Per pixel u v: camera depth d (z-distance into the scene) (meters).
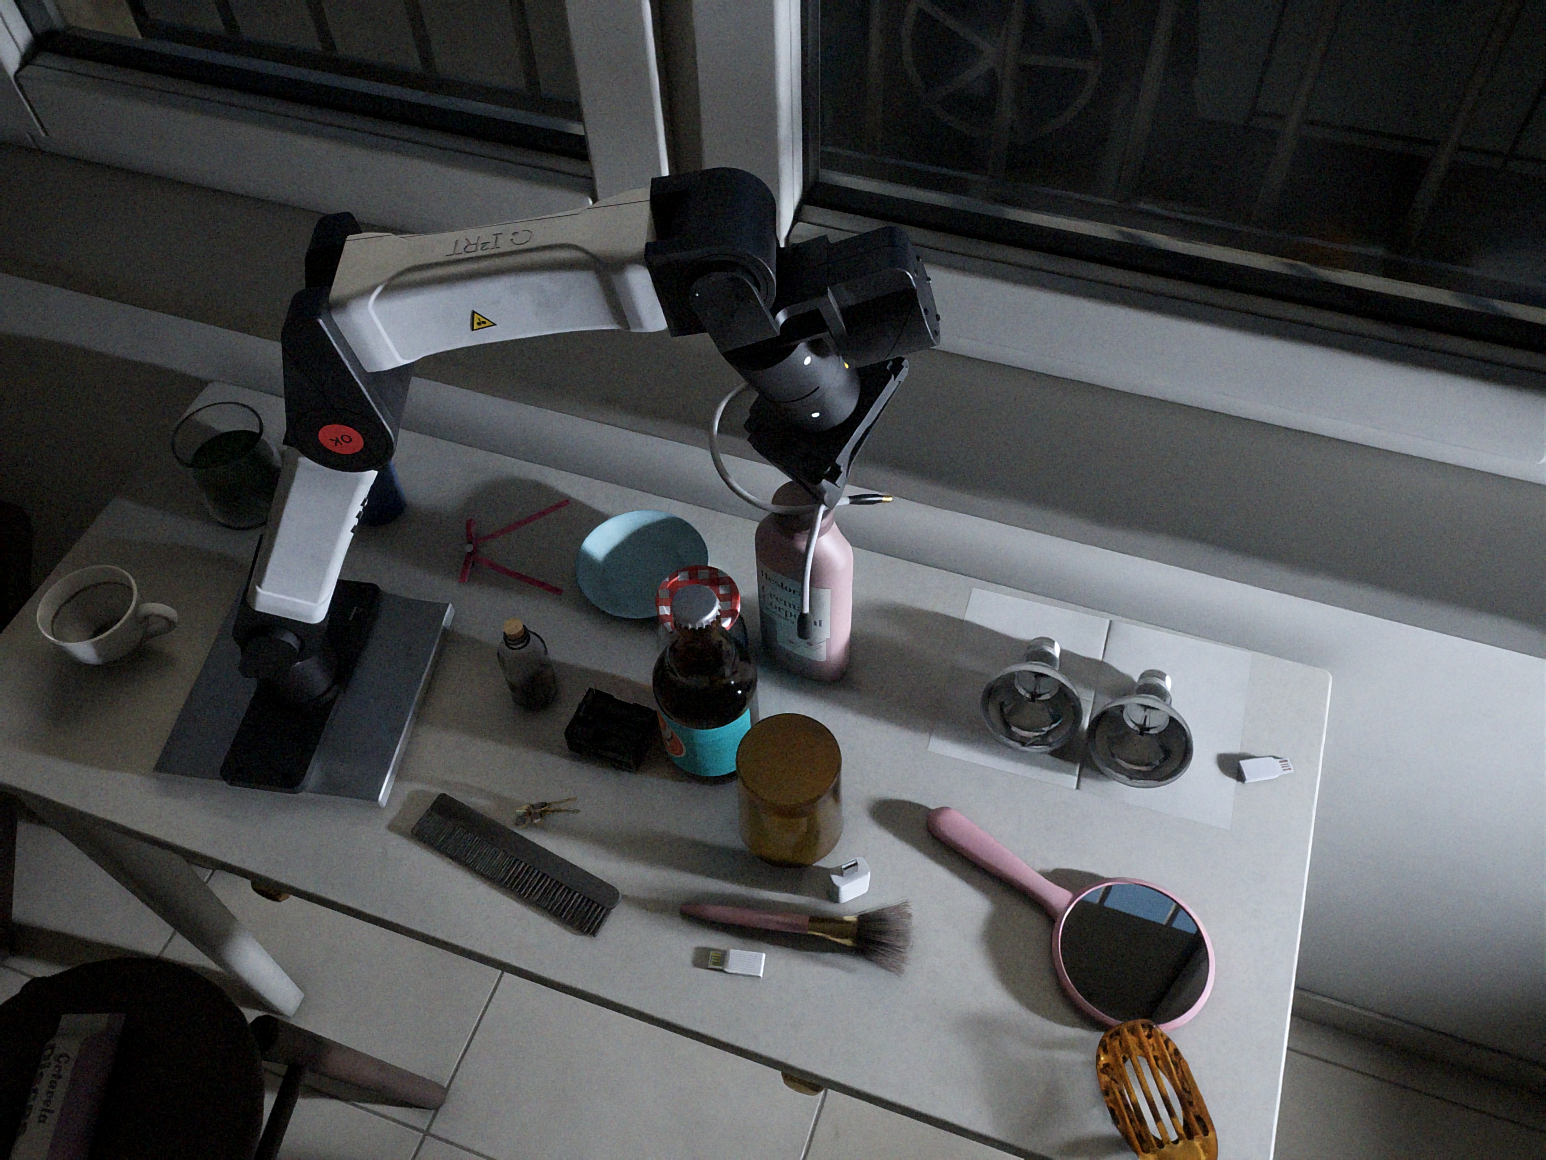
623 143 0.898
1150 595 1.103
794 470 0.833
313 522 0.868
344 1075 1.389
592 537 1.156
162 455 1.257
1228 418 0.931
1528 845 1.197
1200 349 0.866
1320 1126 1.567
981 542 1.125
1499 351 0.823
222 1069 1.209
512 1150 1.582
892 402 0.952
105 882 1.806
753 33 0.794
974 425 0.936
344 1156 1.584
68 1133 1.131
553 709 1.075
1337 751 1.185
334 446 0.773
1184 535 0.871
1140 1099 0.880
